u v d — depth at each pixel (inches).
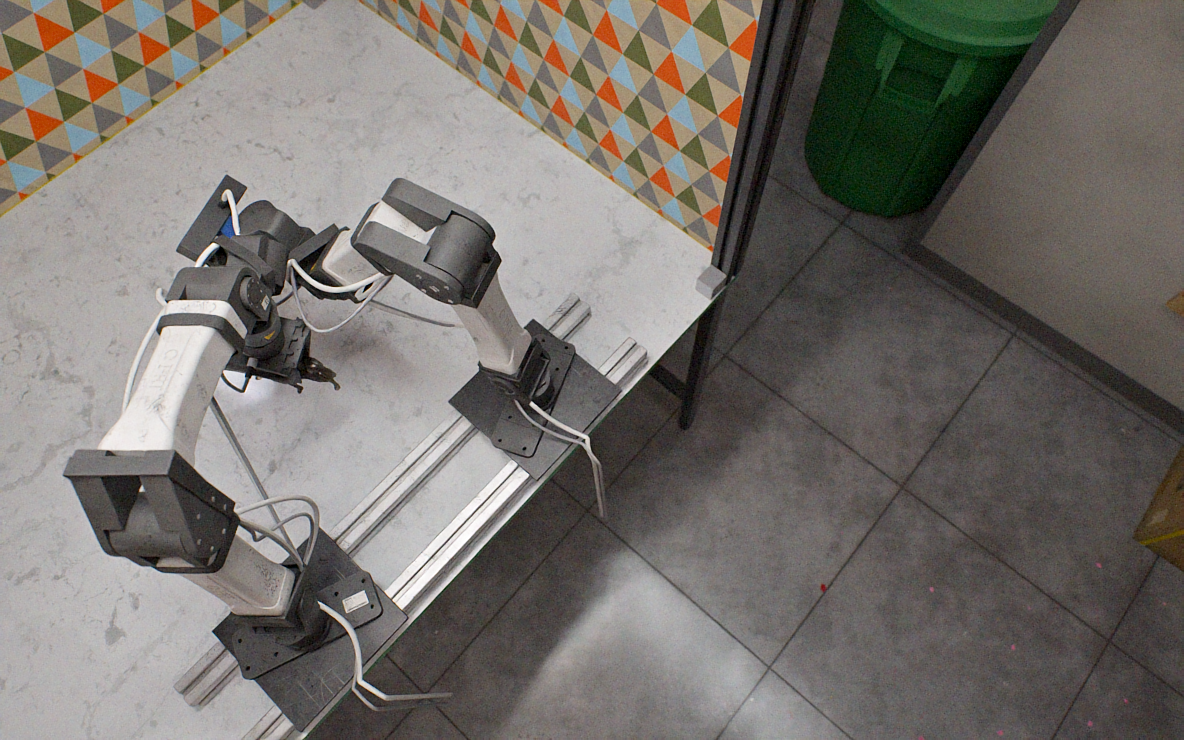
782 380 81.83
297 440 46.50
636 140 47.46
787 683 70.00
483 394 45.48
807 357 82.84
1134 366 76.45
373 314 49.83
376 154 54.97
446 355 48.56
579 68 45.94
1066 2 55.22
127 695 41.00
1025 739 67.82
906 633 71.51
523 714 69.42
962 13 63.03
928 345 83.13
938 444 78.69
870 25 68.13
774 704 69.33
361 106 56.76
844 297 85.66
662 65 40.20
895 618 72.05
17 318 50.22
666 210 51.33
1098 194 65.03
